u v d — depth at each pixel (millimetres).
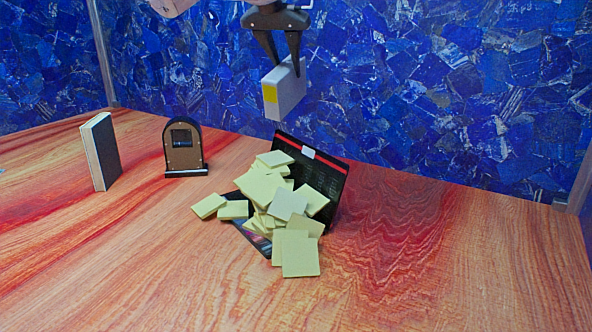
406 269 777
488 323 653
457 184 1118
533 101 943
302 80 868
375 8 1050
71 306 680
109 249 828
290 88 826
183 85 1545
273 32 1241
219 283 736
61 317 657
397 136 1160
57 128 1531
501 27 919
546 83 915
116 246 838
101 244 844
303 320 655
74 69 1630
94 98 1741
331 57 1171
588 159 906
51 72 1550
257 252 823
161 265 782
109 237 868
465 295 712
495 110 995
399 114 1130
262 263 790
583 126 910
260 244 825
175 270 769
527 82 934
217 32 1356
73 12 1572
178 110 1617
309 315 666
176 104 1609
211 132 1504
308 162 954
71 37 1588
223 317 660
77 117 1662
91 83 1712
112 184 1097
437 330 638
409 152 1160
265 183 873
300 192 888
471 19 944
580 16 837
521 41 909
